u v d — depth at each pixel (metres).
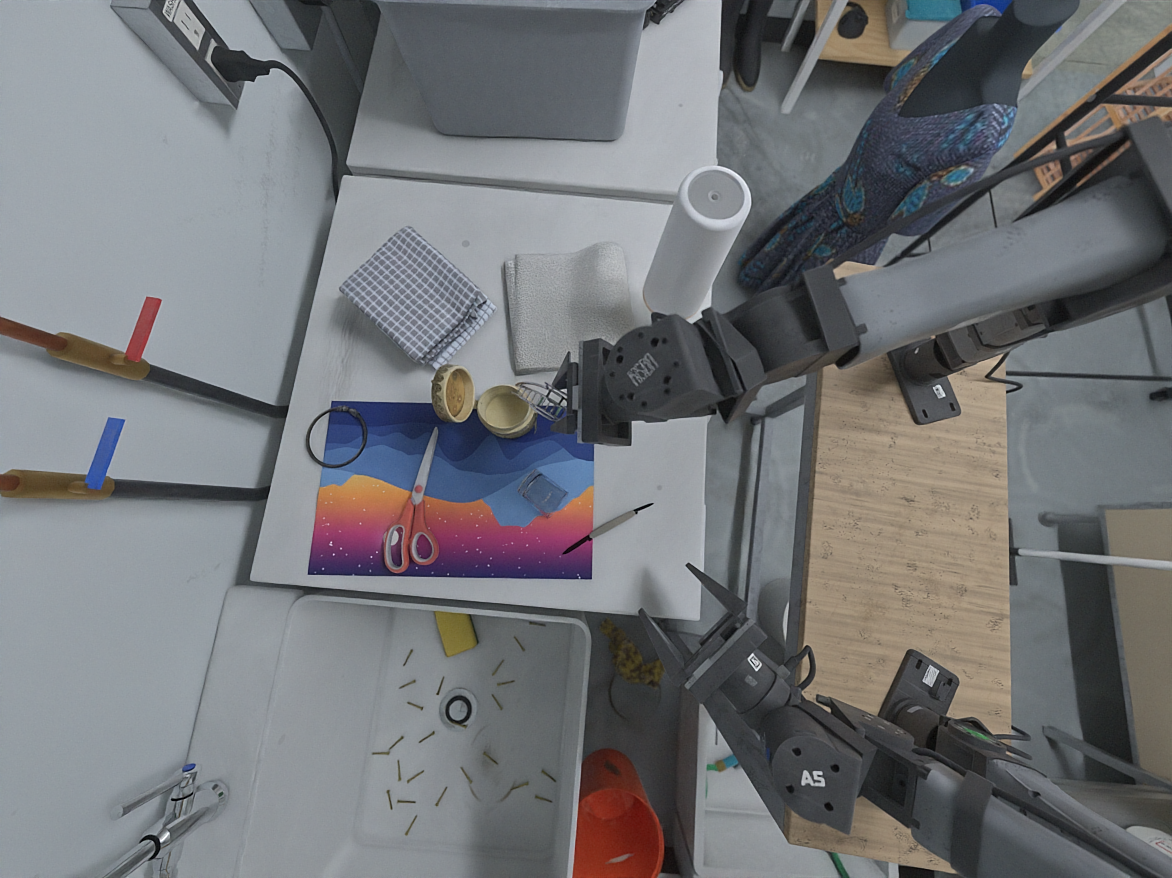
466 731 0.865
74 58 0.395
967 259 0.250
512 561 0.552
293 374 0.725
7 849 0.397
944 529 0.592
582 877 1.113
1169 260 0.230
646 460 0.585
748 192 0.382
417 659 0.889
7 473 0.360
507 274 0.622
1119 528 1.315
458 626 0.875
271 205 0.644
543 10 0.494
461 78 0.579
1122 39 1.984
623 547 0.562
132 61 0.443
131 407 0.473
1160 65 1.931
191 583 0.567
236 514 0.631
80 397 0.425
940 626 0.567
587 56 0.547
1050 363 1.661
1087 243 0.233
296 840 0.658
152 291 0.485
